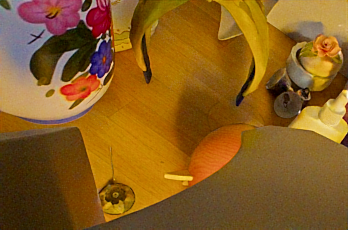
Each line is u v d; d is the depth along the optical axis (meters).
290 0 0.485
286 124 0.419
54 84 0.240
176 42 0.423
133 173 0.310
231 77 0.427
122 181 0.303
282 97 0.427
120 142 0.322
